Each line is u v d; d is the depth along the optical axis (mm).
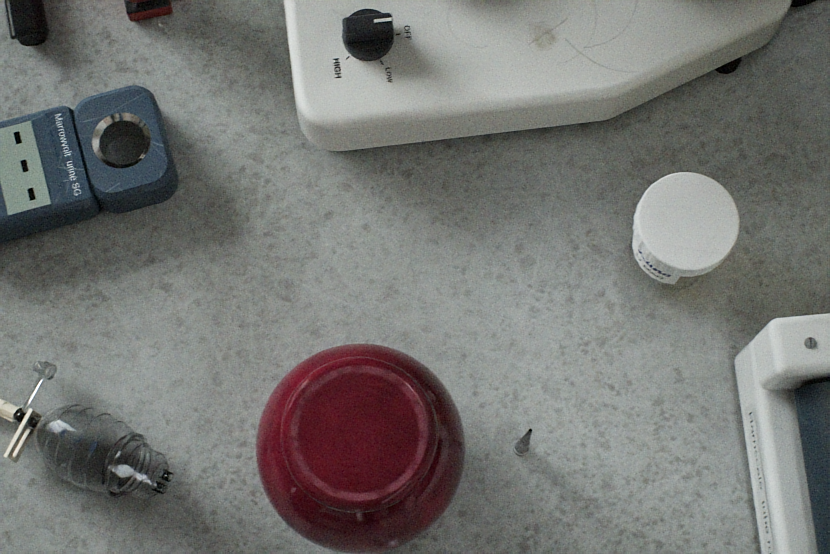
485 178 864
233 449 827
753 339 797
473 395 835
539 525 819
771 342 754
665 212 795
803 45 886
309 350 840
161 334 841
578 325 845
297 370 772
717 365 841
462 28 832
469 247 855
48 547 813
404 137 846
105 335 840
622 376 839
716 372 840
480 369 839
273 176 863
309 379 747
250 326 842
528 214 860
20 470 822
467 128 845
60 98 872
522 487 824
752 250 857
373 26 810
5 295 845
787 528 771
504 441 830
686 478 826
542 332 844
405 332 843
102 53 879
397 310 846
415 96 822
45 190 831
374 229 856
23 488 820
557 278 851
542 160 867
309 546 815
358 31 810
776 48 885
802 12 891
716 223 794
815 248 858
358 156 866
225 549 814
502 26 832
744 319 847
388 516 747
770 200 864
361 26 809
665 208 795
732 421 834
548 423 832
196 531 816
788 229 860
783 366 748
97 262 850
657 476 826
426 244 855
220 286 848
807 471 758
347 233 856
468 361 840
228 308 845
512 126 851
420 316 845
